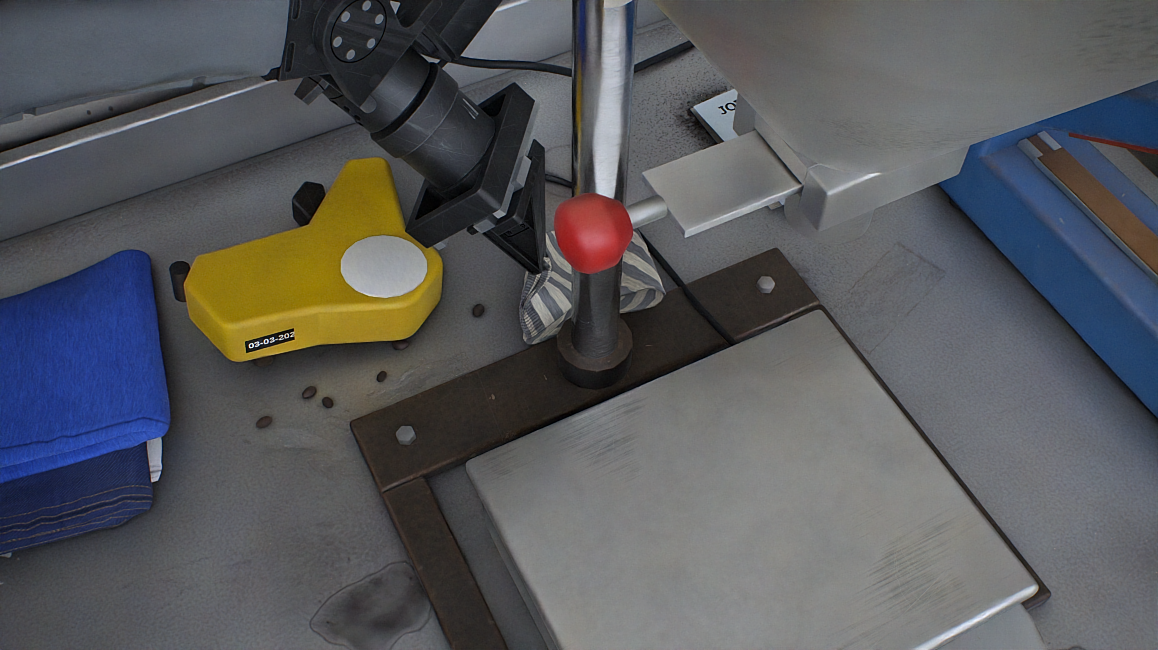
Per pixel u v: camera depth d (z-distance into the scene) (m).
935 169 0.397
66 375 0.762
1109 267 0.785
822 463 0.673
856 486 0.665
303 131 0.933
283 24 0.578
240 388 0.800
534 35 0.974
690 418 0.691
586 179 0.638
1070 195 0.819
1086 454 0.775
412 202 0.903
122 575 0.718
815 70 0.263
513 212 0.698
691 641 0.610
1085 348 0.826
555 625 0.614
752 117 0.403
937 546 0.643
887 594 0.626
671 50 1.000
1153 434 0.785
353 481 0.758
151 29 0.526
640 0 1.002
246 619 0.702
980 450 0.776
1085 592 0.717
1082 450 0.777
